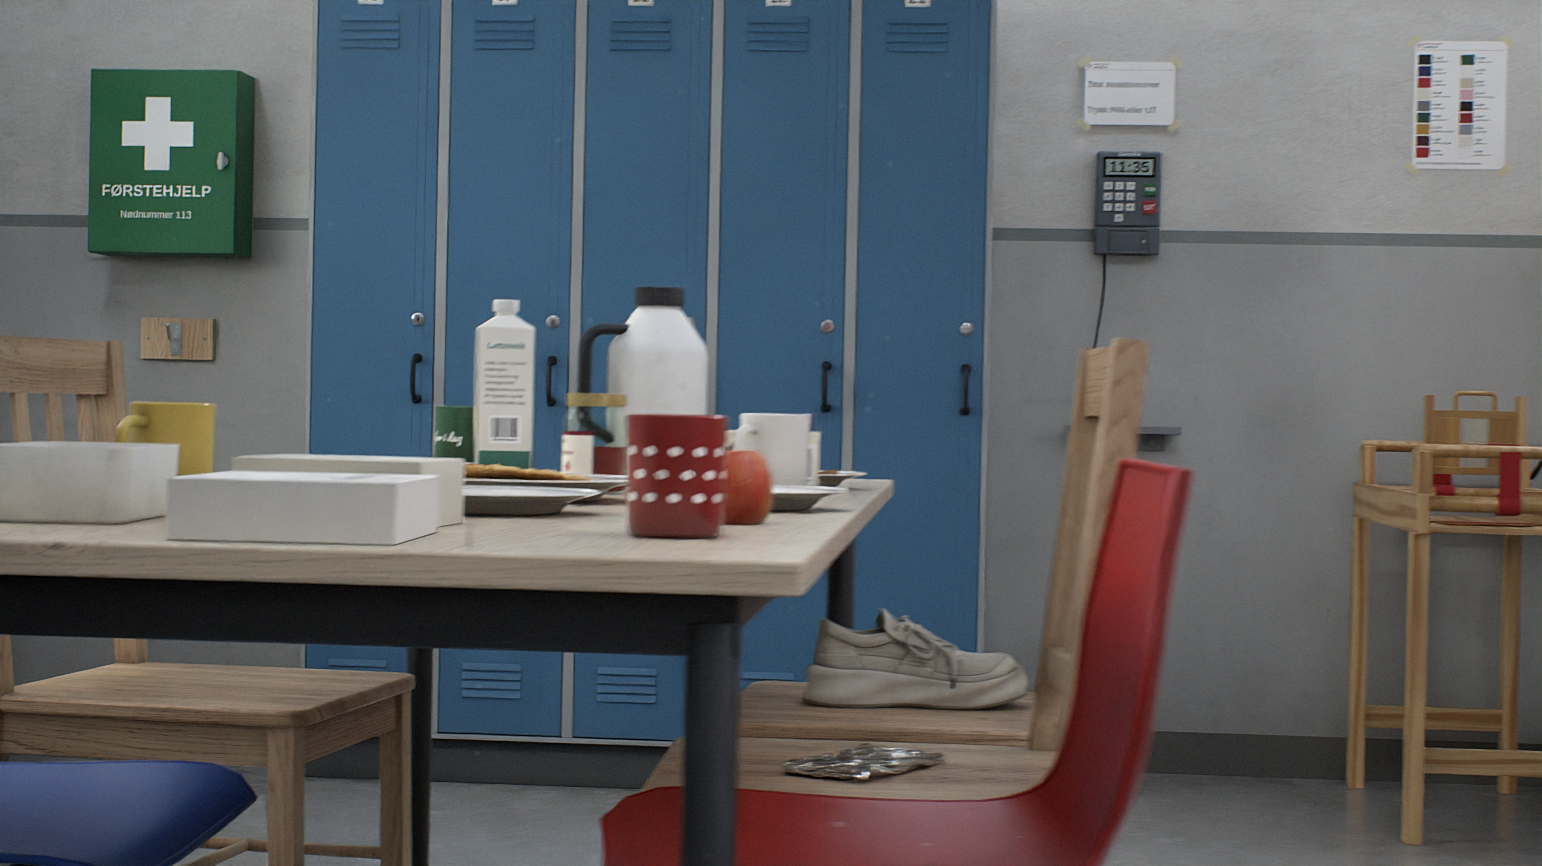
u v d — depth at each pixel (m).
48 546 1.558
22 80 5.490
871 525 4.803
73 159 5.479
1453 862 4.264
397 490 1.582
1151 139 5.242
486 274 4.877
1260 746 5.227
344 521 1.580
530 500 2.005
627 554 1.540
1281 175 5.216
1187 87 5.234
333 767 4.944
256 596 1.615
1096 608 2.065
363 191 4.900
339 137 4.905
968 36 4.780
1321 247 5.208
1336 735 5.211
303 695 2.904
